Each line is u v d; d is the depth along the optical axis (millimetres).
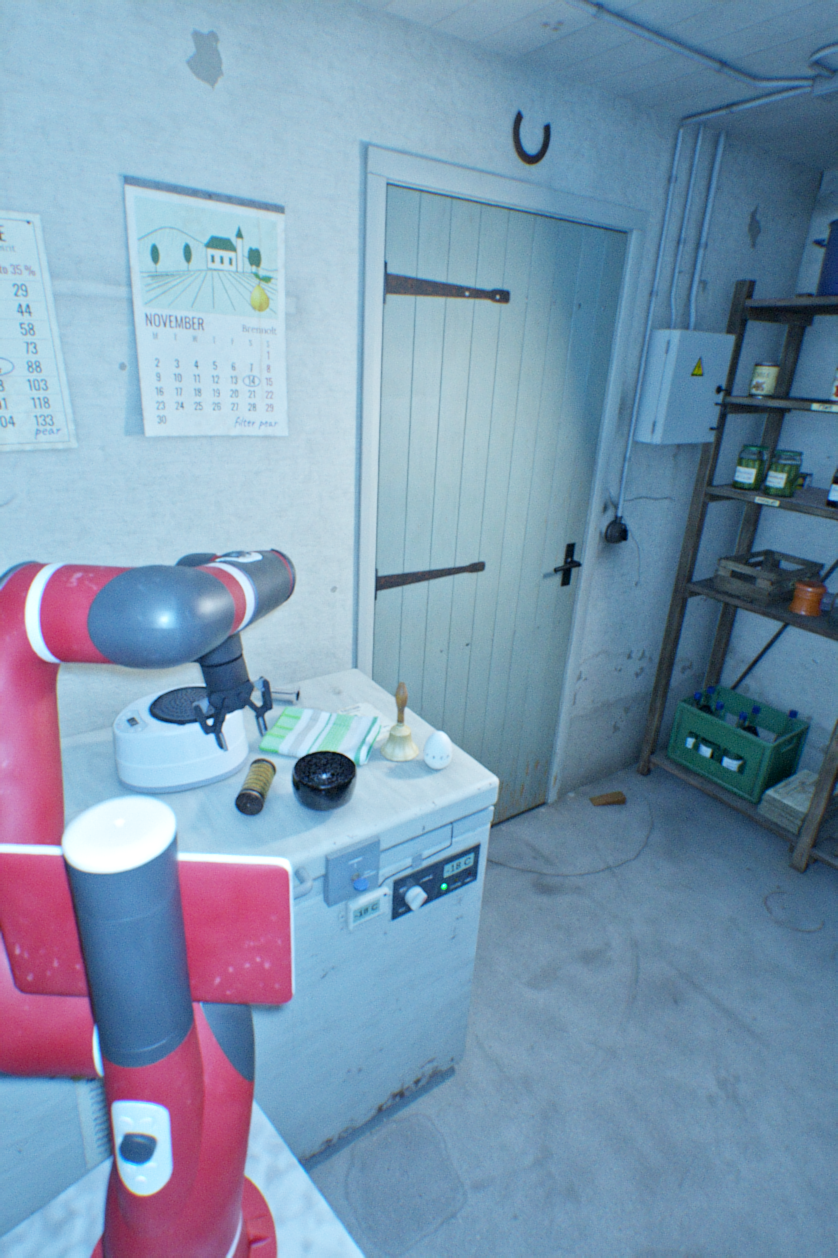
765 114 1856
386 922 1316
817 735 2703
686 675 2986
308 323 1521
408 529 1868
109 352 1322
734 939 2099
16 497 1316
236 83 1289
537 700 2447
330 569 1770
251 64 1292
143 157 1246
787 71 1583
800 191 2320
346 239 1506
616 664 2653
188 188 1298
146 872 501
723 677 3005
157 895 517
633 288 2015
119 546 1454
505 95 1602
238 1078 665
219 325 1413
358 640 1881
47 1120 1021
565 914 2163
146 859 498
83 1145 1077
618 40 1471
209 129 1289
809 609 2286
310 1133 1409
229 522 1573
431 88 1499
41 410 1284
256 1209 796
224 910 569
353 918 1231
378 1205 1403
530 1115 1584
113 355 1327
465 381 1810
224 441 1504
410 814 1241
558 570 2183
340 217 1482
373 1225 1371
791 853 2486
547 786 2669
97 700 1538
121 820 524
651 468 2369
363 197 1494
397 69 1446
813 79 1599
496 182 1647
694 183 2005
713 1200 1439
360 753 1362
